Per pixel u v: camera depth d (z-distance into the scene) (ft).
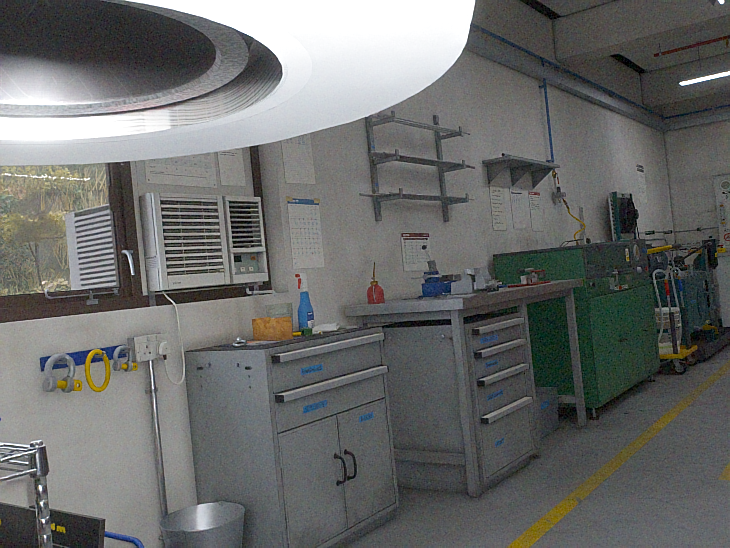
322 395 8.770
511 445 11.271
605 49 19.681
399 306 10.770
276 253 10.618
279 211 10.543
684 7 18.259
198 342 9.075
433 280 12.113
